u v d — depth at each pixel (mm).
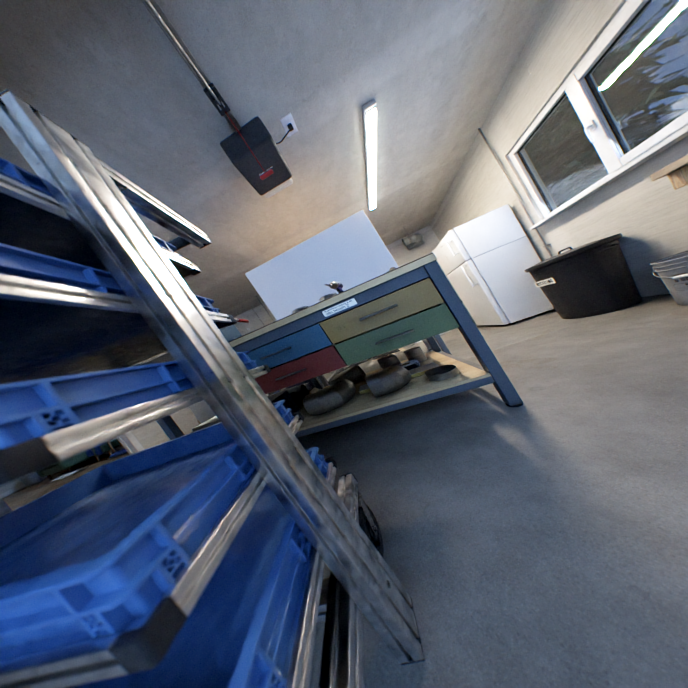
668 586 314
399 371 1089
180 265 464
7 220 257
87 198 269
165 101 1043
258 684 186
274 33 960
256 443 296
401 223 3373
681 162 821
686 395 625
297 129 1400
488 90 1642
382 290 882
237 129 1218
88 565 153
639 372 801
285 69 1091
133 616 157
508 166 1980
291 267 1941
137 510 337
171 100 1047
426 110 1612
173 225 493
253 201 1847
